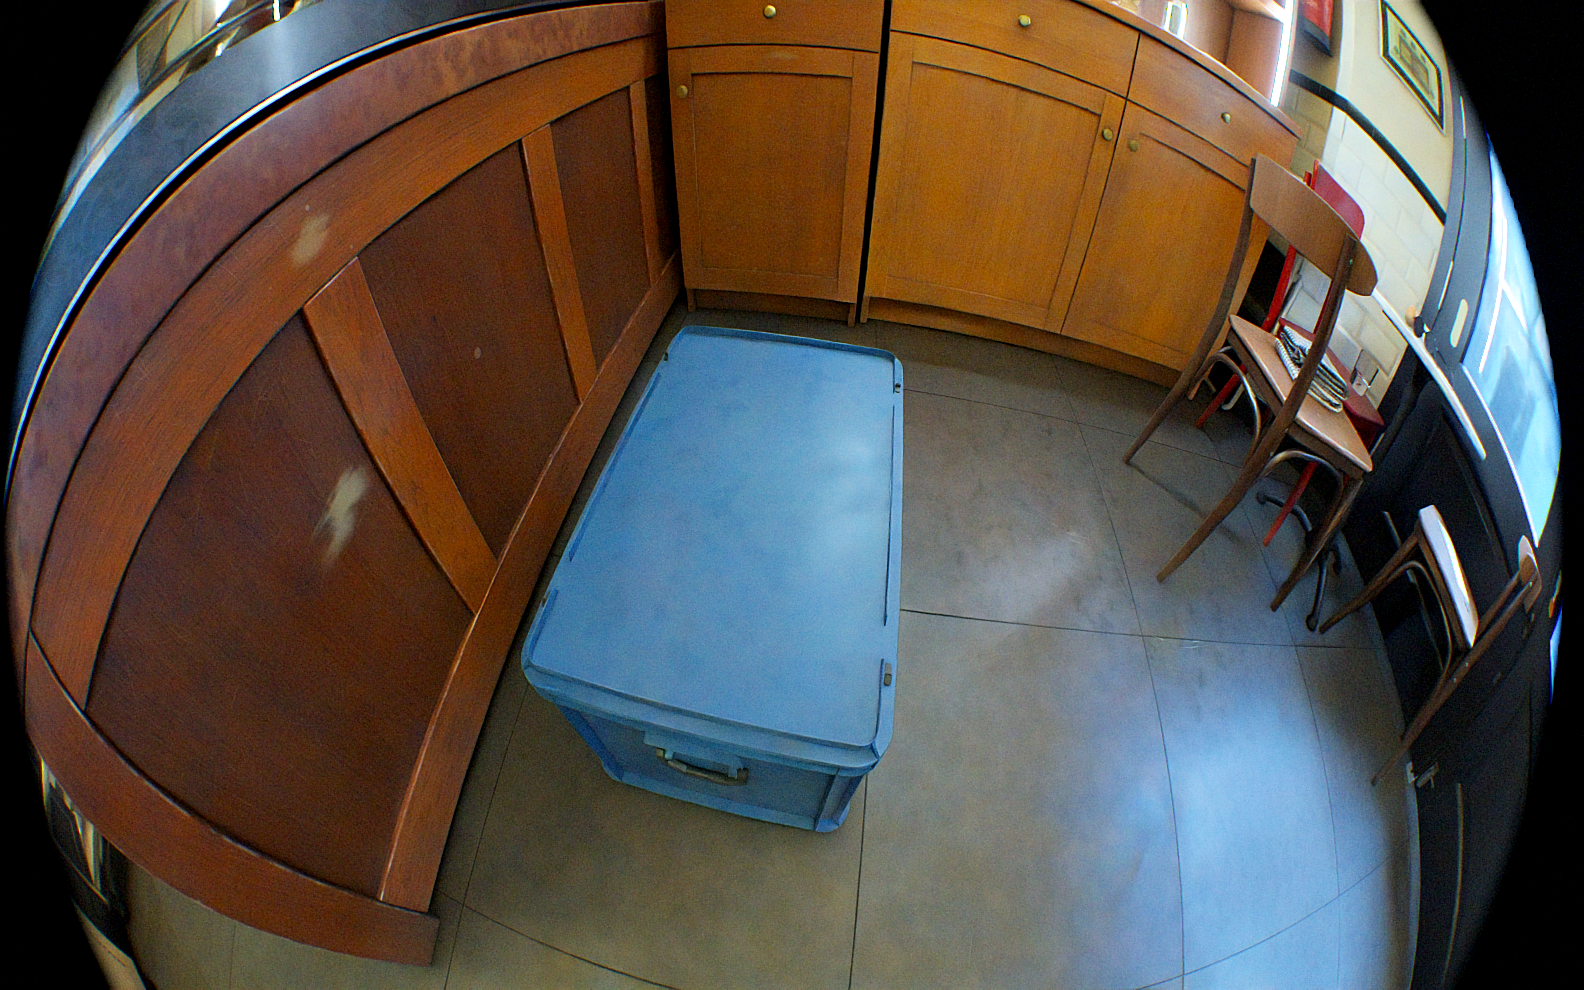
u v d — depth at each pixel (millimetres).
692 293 1435
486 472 699
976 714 780
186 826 156
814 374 761
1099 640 855
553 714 760
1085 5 698
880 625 514
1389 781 528
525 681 789
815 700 466
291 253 278
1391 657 718
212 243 174
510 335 709
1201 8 741
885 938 584
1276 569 955
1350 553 993
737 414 701
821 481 630
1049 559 967
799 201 1191
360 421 423
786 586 540
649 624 508
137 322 109
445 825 591
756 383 744
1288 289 967
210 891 161
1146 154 907
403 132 376
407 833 503
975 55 870
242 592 278
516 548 792
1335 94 487
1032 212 1116
